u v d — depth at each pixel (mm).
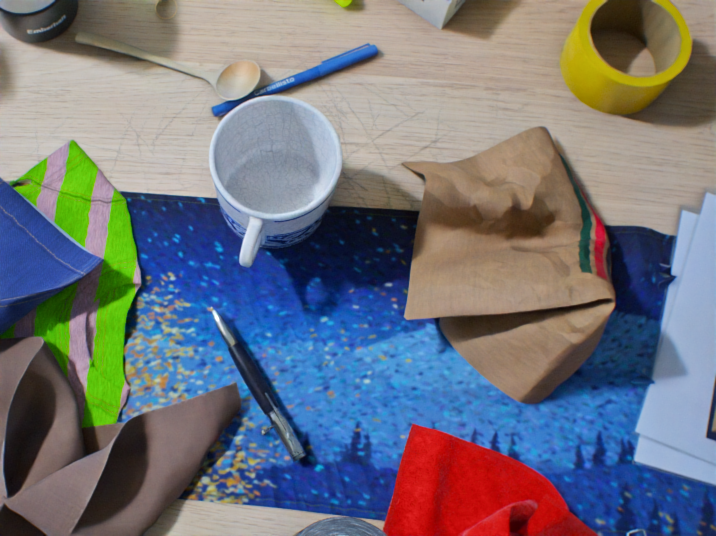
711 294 729
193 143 780
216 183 681
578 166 766
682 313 725
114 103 792
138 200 767
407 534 688
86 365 727
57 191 764
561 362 682
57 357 730
